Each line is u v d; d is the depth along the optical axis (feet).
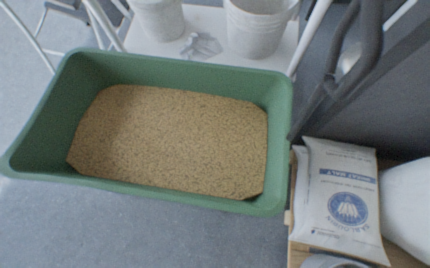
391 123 2.432
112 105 2.987
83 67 2.825
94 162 2.687
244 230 3.422
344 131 2.789
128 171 2.648
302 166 3.095
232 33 3.199
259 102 2.970
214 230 3.429
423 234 2.353
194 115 2.845
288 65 3.455
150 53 3.586
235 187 2.552
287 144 2.218
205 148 2.711
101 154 2.706
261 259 3.282
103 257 3.333
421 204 2.265
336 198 2.528
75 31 4.877
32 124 2.345
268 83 2.638
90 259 3.332
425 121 2.320
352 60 2.411
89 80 2.951
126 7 4.060
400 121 2.370
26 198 3.665
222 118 2.845
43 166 2.445
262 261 3.273
